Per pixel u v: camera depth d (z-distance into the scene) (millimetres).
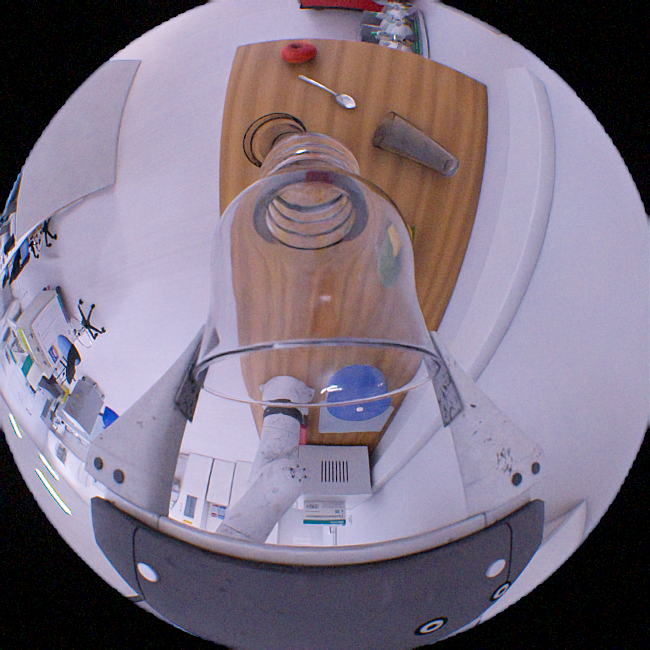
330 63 253
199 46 422
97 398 2492
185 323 1772
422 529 469
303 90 300
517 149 210
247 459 3468
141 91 554
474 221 459
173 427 59
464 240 488
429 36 251
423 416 580
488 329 362
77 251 1260
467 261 505
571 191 149
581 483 82
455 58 243
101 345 1988
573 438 146
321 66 259
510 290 307
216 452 3409
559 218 199
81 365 2316
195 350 80
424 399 591
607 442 66
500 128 264
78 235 1169
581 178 112
